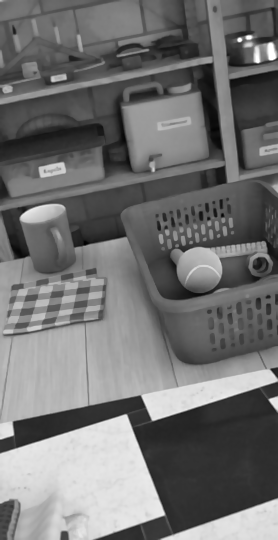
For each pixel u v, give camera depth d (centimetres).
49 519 54.8
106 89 258.3
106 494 62.0
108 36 249.8
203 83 245.6
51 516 55.0
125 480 63.1
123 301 95.5
